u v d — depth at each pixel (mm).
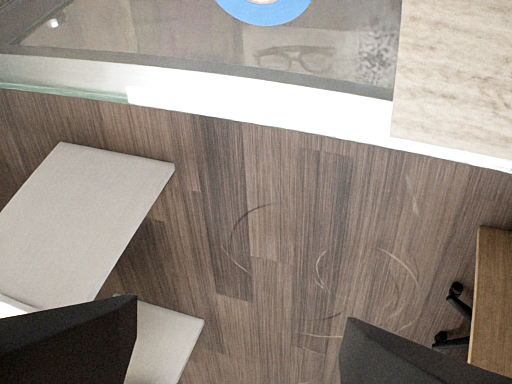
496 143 266
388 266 1890
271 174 1767
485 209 1565
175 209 2058
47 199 1766
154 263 2377
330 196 1749
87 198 1763
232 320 2499
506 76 238
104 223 1675
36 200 1764
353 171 1645
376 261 1892
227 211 1966
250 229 1994
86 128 1908
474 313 1374
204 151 1794
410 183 1601
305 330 2358
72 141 1986
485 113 257
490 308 1378
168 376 2350
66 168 1885
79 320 72
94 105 1812
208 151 1788
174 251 2257
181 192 1977
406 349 76
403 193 1637
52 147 2054
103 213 1708
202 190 1932
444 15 229
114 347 84
